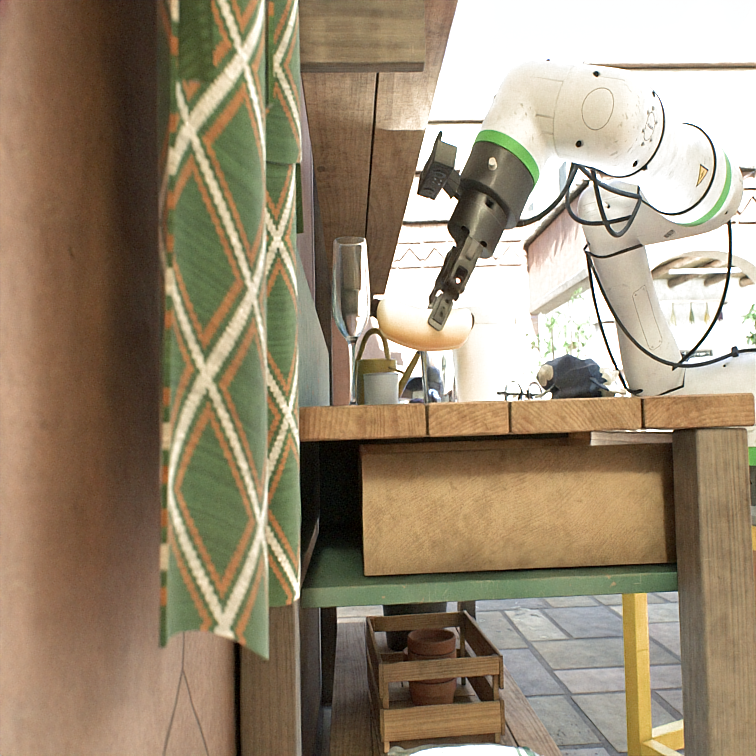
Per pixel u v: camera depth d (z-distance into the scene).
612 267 1.350
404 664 1.413
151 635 0.427
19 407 0.261
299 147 0.495
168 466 0.298
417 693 1.471
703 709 0.738
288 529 0.470
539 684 2.501
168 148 0.299
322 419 0.723
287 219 0.485
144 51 0.437
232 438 0.341
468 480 0.822
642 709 1.494
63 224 0.305
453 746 1.195
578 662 2.718
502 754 1.145
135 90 0.416
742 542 0.739
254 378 0.356
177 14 0.300
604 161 0.890
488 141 0.935
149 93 0.447
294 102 0.491
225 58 0.348
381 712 1.403
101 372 0.349
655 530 0.830
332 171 1.299
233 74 0.352
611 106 0.852
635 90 0.847
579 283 9.052
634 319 1.405
